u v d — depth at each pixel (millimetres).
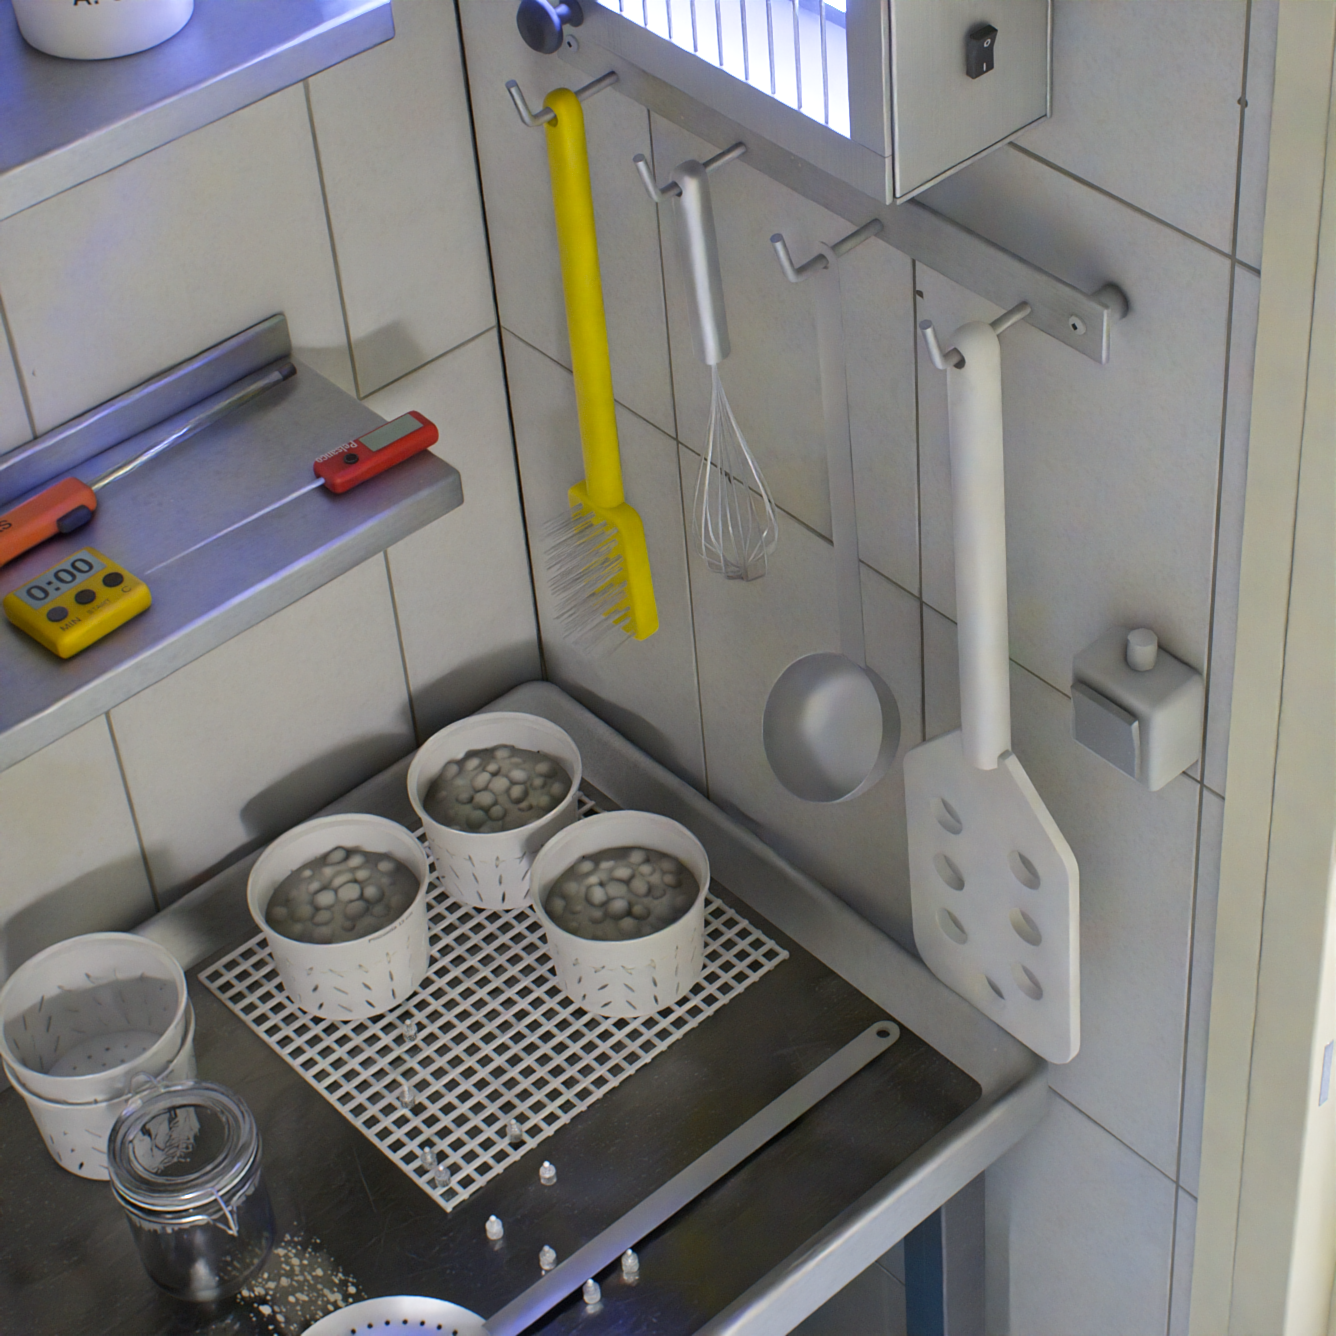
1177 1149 2071
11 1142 2102
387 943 2134
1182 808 1869
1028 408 1790
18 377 1929
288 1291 2000
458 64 2082
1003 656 1817
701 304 1853
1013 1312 2372
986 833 1923
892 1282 2514
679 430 2106
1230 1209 2041
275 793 2283
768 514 2071
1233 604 1733
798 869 2244
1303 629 1686
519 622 2401
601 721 2372
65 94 1664
